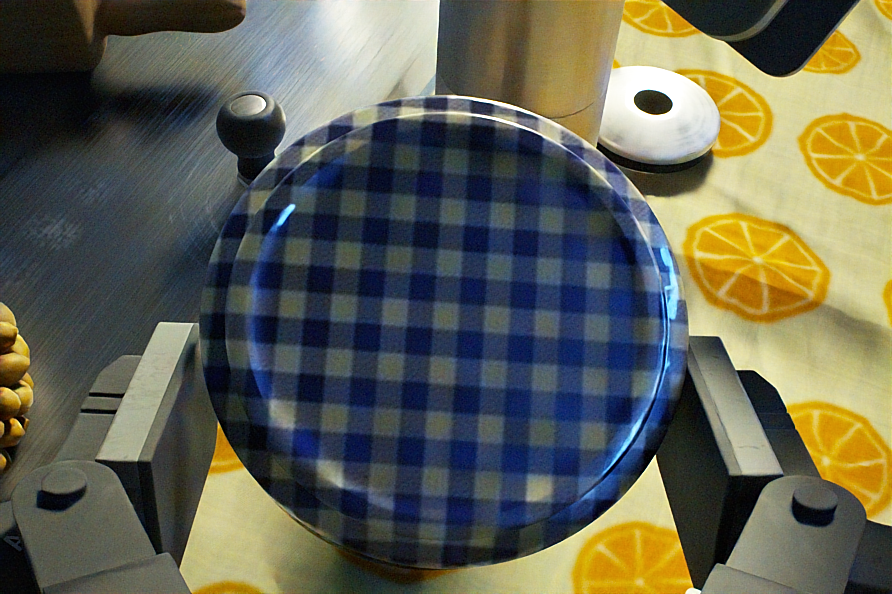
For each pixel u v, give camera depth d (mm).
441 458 139
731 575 100
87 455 130
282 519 267
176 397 136
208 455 158
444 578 259
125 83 369
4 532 116
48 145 348
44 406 285
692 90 363
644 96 375
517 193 148
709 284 318
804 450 136
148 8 355
